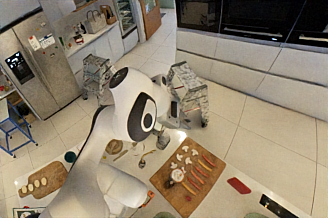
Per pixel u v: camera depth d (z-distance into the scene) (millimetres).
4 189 1394
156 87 258
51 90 2163
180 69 957
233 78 723
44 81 2074
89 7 2774
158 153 495
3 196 1292
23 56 1859
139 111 213
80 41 2250
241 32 545
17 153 1941
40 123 2353
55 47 1971
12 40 1751
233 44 653
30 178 733
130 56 2637
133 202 224
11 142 2215
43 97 2152
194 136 814
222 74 855
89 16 2834
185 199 235
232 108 662
